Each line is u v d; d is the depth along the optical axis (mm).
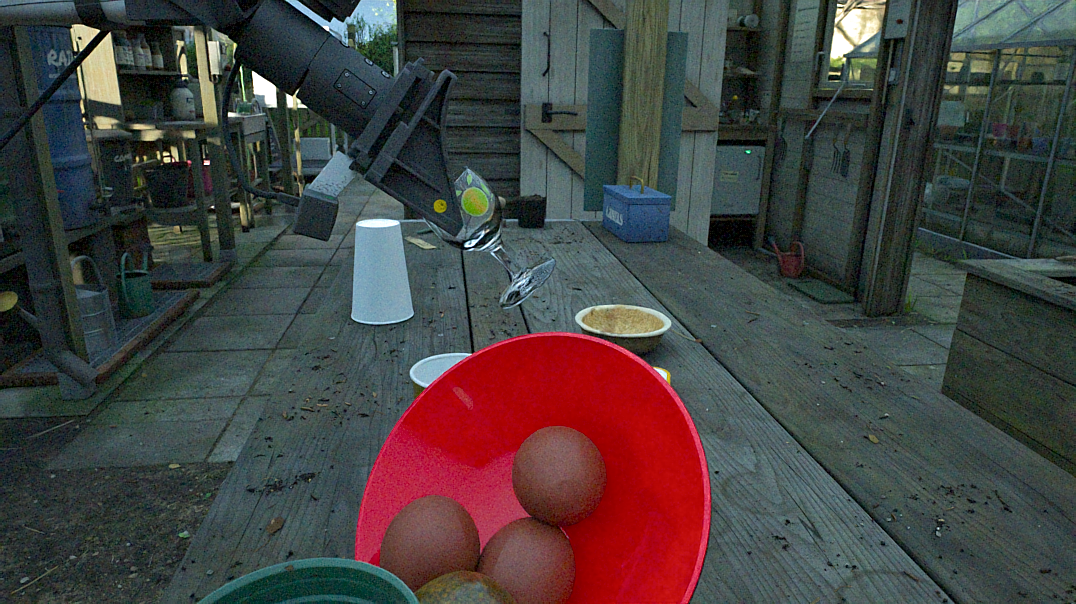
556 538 408
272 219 5782
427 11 2864
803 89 4520
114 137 3664
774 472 622
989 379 2112
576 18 2811
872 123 3721
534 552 395
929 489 600
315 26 504
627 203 1497
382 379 797
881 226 3507
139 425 2329
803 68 4511
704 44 3020
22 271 2915
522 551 395
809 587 478
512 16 2930
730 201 4889
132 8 452
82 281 3458
